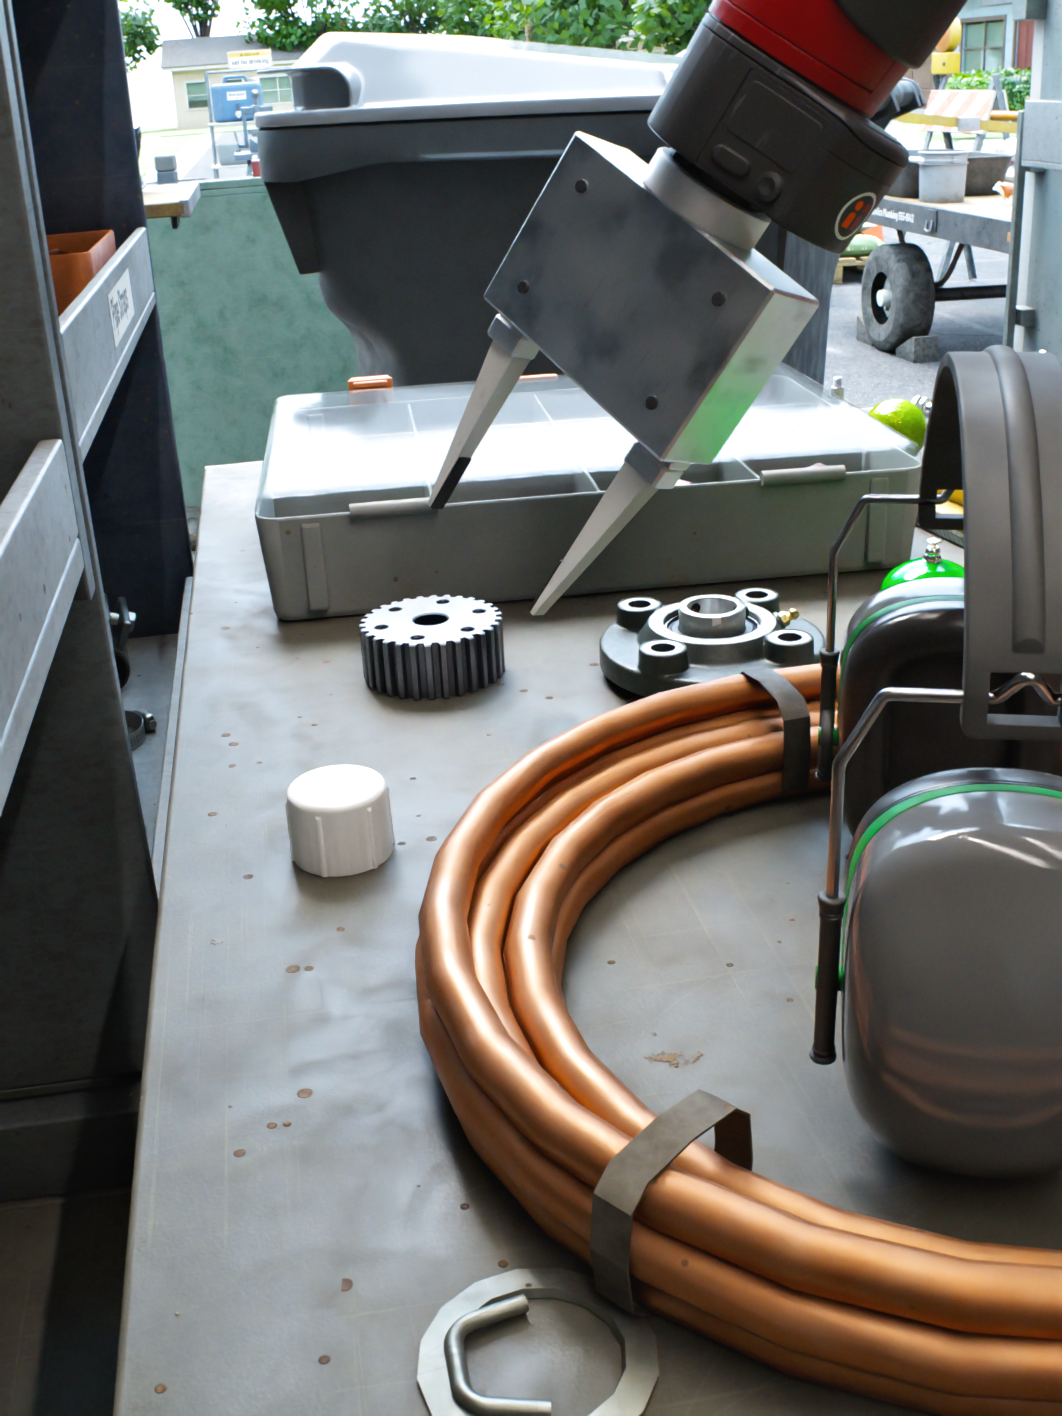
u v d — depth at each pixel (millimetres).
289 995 492
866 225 7751
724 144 571
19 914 695
